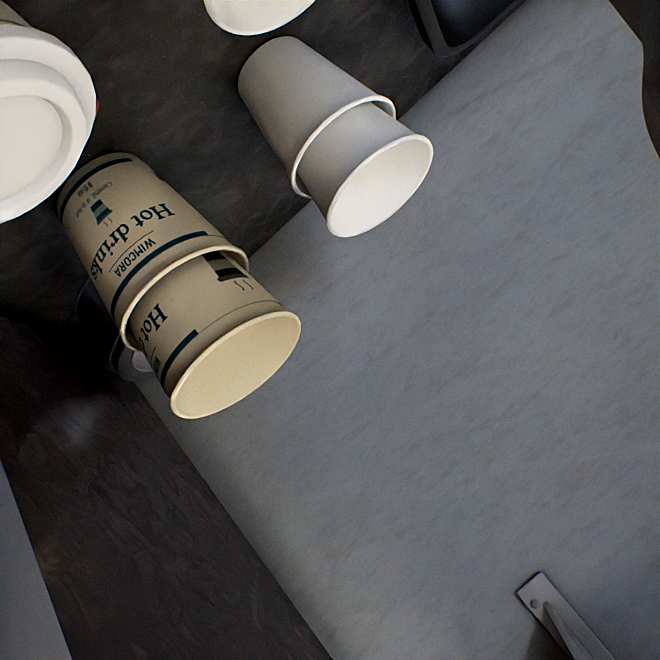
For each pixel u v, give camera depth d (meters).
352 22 0.594
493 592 0.641
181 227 0.511
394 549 0.668
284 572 0.690
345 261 0.721
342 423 0.698
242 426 0.723
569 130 0.685
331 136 0.519
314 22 0.570
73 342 0.636
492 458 0.658
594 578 0.622
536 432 0.652
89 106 0.358
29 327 0.593
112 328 0.613
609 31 0.689
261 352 0.550
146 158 0.568
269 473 0.708
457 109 0.716
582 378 0.649
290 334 0.534
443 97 0.721
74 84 0.344
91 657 0.387
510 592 0.638
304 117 0.524
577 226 0.670
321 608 0.676
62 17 0.449
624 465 0.630
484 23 0.617
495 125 0.704
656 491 0.620
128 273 0.501
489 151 0.701
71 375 0.590
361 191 0.575
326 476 0.694
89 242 0.521
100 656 0.393
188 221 0.517
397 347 0.695
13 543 0.092
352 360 0.704
